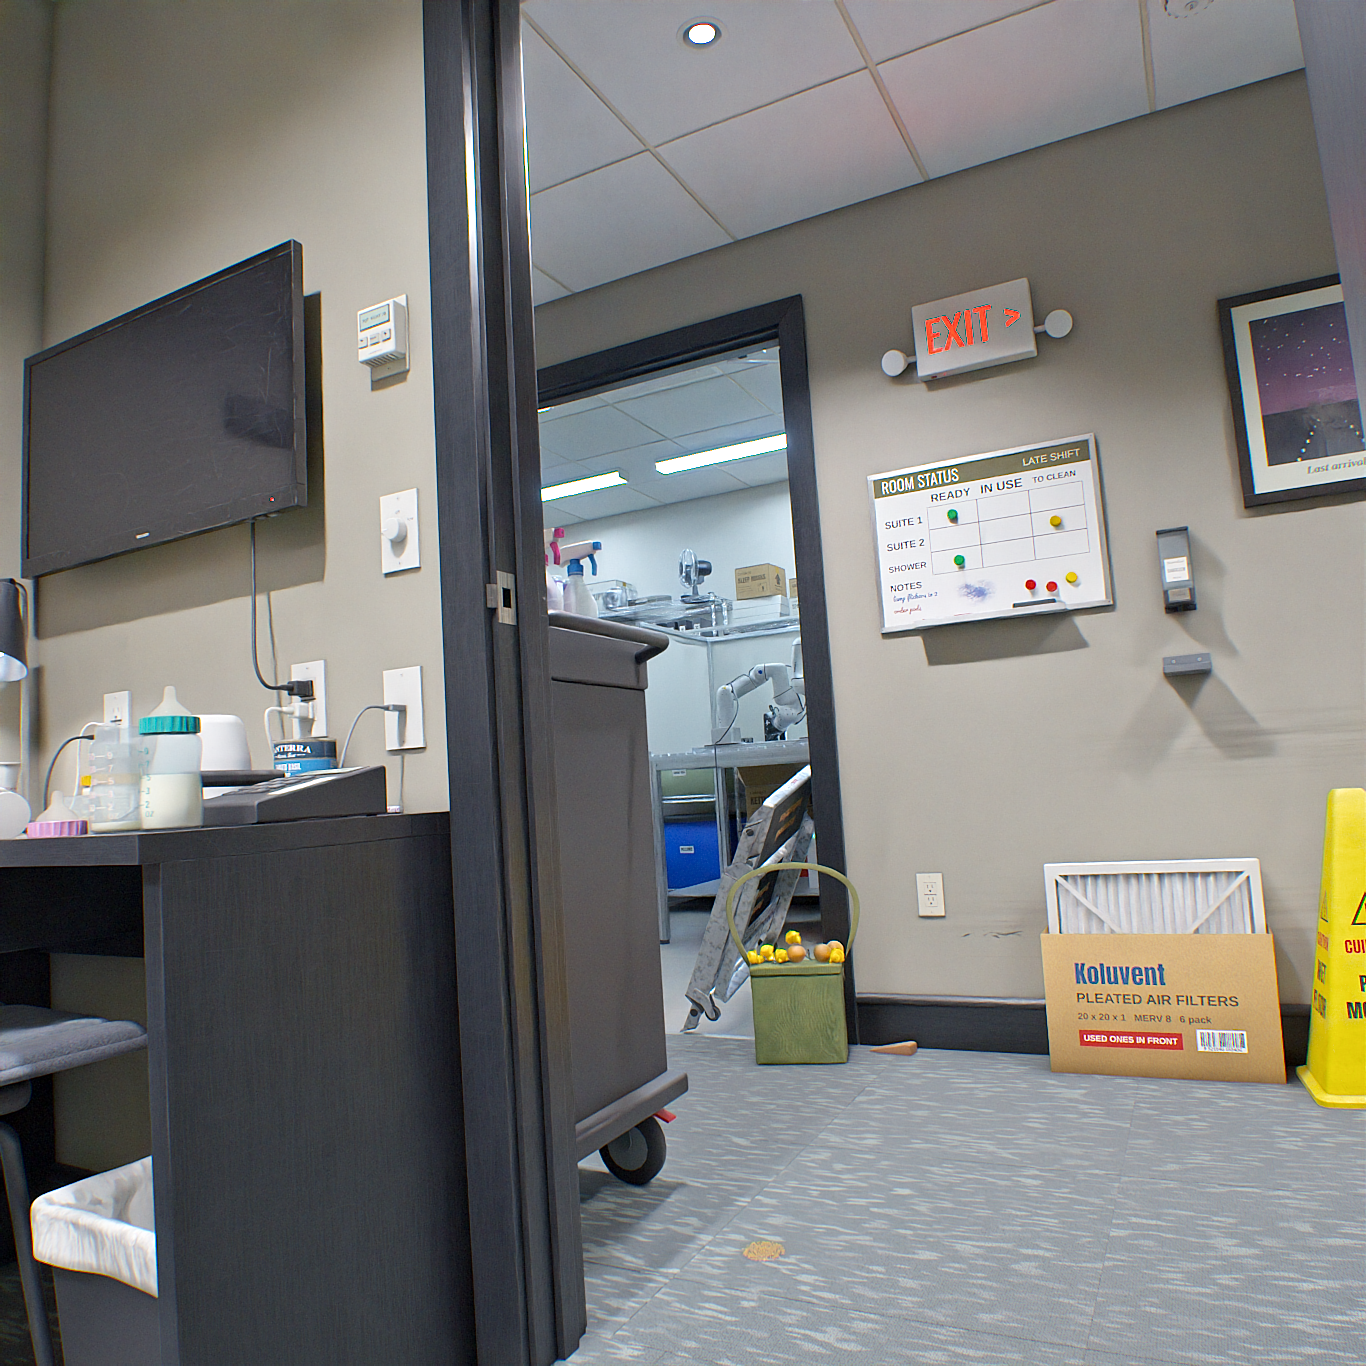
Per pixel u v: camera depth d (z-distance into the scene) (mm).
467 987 1362
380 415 1517
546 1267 1343
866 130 2653
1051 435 2715
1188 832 2510
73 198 1937
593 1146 1649
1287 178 2475
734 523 6446
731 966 2972
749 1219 1753
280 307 1529
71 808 1694
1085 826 2624
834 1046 2676
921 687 2843
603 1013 1789
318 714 1534
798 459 3032
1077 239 2707
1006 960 2697
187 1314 972
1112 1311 1364
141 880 1432
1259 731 2449
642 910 1946
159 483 1641
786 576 6263
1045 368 2730
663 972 4169
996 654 2753
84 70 1951
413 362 1492
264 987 1099
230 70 1735
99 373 1738
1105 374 2658
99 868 1377
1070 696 2659
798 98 2509
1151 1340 1285
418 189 1508
